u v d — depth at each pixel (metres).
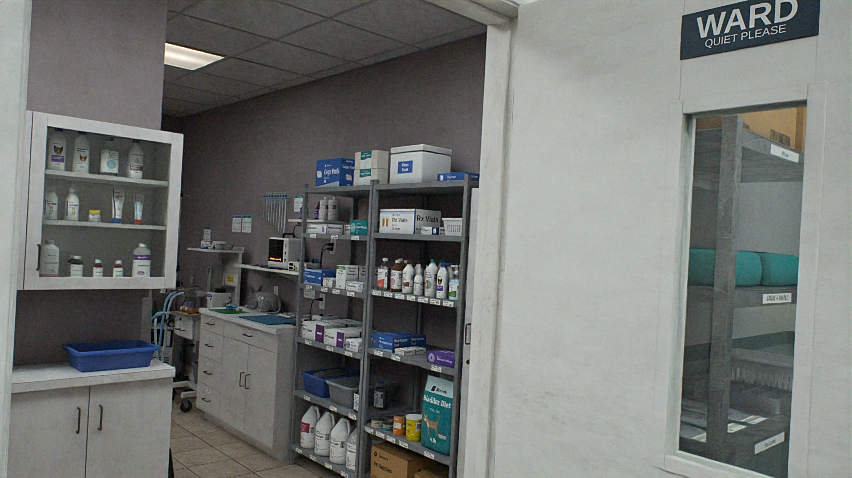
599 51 1.183
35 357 2.797
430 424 3.343
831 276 0.893
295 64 4.634
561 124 1.240
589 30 1.201
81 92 2.883
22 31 0.748
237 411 4.694
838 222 0.889
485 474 1.405
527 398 1.274
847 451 0.870
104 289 2.976
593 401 1.163
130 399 2.751
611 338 1.142
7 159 0.741
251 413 4.536
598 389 1.157
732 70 1.004
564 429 1.207
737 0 1.002
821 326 0.899
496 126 1.419
